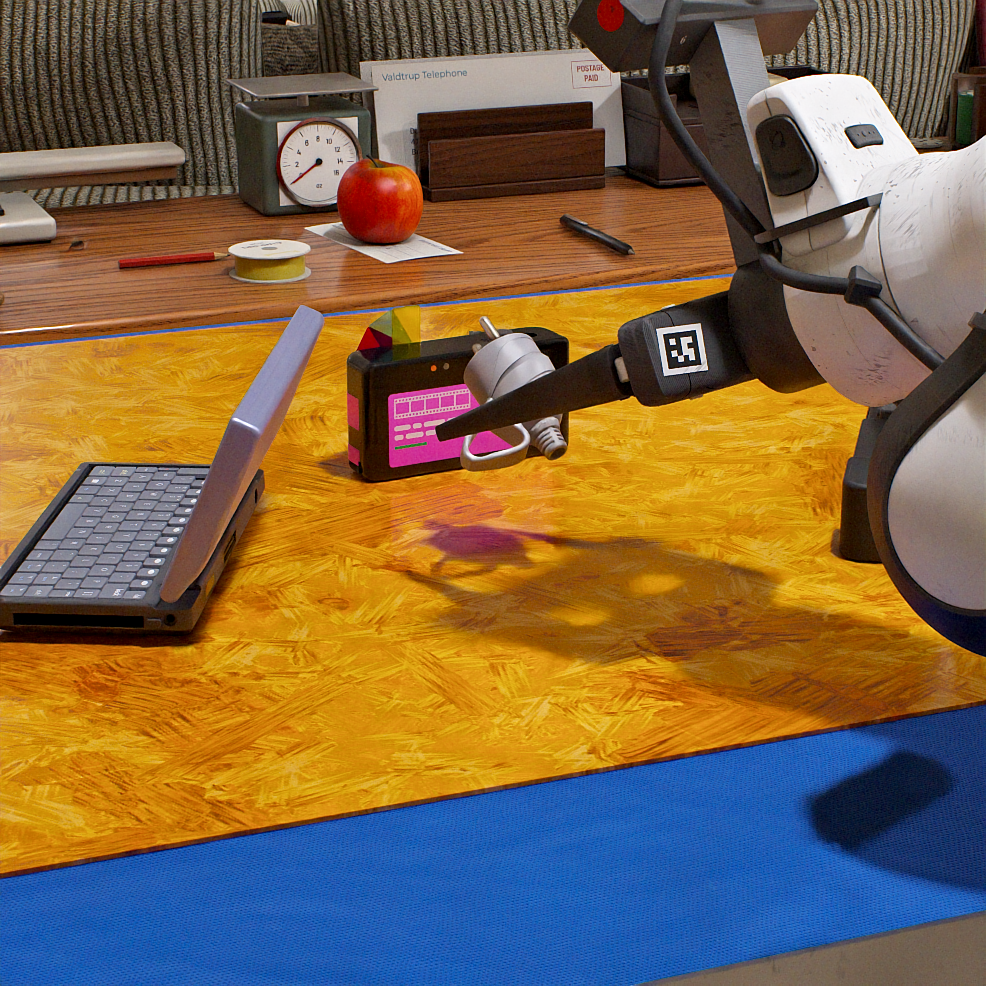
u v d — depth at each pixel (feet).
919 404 2.599
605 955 2.464
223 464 3.154
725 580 3.480
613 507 3.793
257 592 3.439
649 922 2.530
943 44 8.255
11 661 3.197
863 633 3.283
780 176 2.975
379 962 2.452
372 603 3.396
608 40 2.987
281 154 6.666
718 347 3.075
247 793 2.811
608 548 3.612
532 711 3.035
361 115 6.724
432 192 6.891
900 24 8.155
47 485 3.906
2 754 2.916
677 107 7.213
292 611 3.368
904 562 2.606
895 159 3.031
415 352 3.917
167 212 6.787
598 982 2.412
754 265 3.098
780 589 3.445
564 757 2.904
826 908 2.558
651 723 2.999
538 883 2.613
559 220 6.574
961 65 8.405
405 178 6.292
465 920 2.535
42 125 7.570
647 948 2.477
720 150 3.106
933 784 2.847
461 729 2.983
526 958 2.459
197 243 6.403
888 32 8.131
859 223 2.901
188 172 7.702
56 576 3.332
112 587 3.290
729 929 2.515
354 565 3.544
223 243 6.402
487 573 3.511
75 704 3.060
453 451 3.961
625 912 2.551
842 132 2.983
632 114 7.168
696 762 2.907
